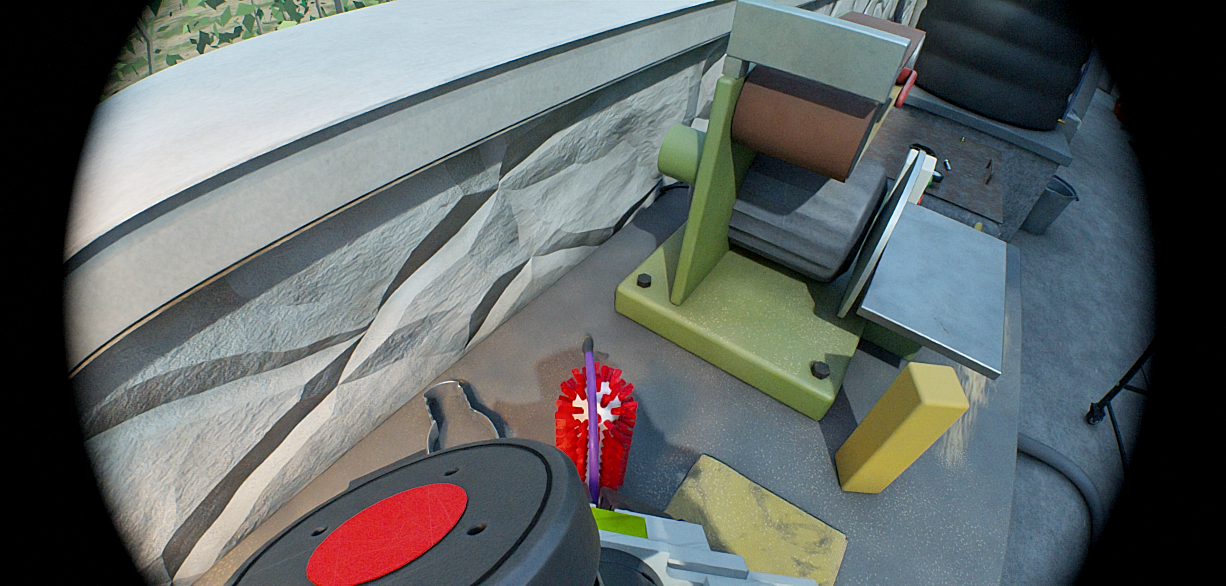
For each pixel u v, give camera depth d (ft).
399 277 1.312
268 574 0.215
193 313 0.869
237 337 0.975
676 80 2.148
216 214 0.776
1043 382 5.127
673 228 2.327
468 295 1.604
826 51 1.019
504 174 1.482
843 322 1.719
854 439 1.363
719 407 1.596
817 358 1.586
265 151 0.803
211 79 1.059
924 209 1.881
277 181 0.848
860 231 1.533
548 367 1.670
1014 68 5.785
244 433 1.085
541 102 1.383
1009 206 6.738
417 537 0.216
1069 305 6.217
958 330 1.376
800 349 1.611
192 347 0.893
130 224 0.669
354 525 0.246
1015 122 6.221
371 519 0.248
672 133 1.425
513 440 0.305
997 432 1.570
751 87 1.210
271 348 1.061
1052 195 6.954
